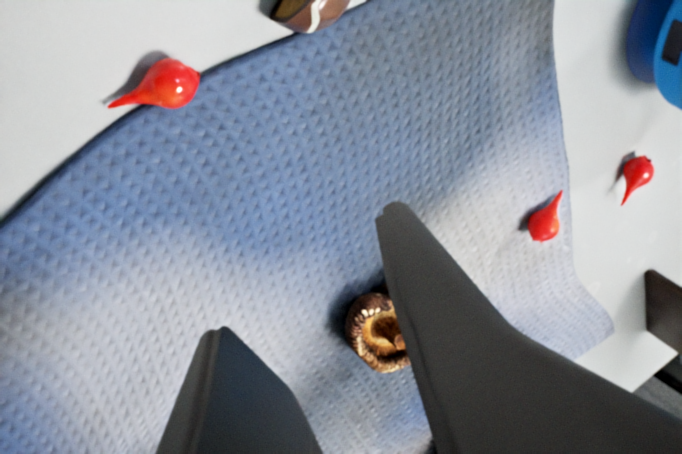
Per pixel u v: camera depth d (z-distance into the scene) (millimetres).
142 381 322
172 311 312
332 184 326
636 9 378
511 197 398
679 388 1273
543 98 364
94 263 282
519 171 388
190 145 278
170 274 303
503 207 398
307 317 358
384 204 349
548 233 404
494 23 328
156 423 341
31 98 242
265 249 324
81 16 237
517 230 416
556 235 435
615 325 543
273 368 366
